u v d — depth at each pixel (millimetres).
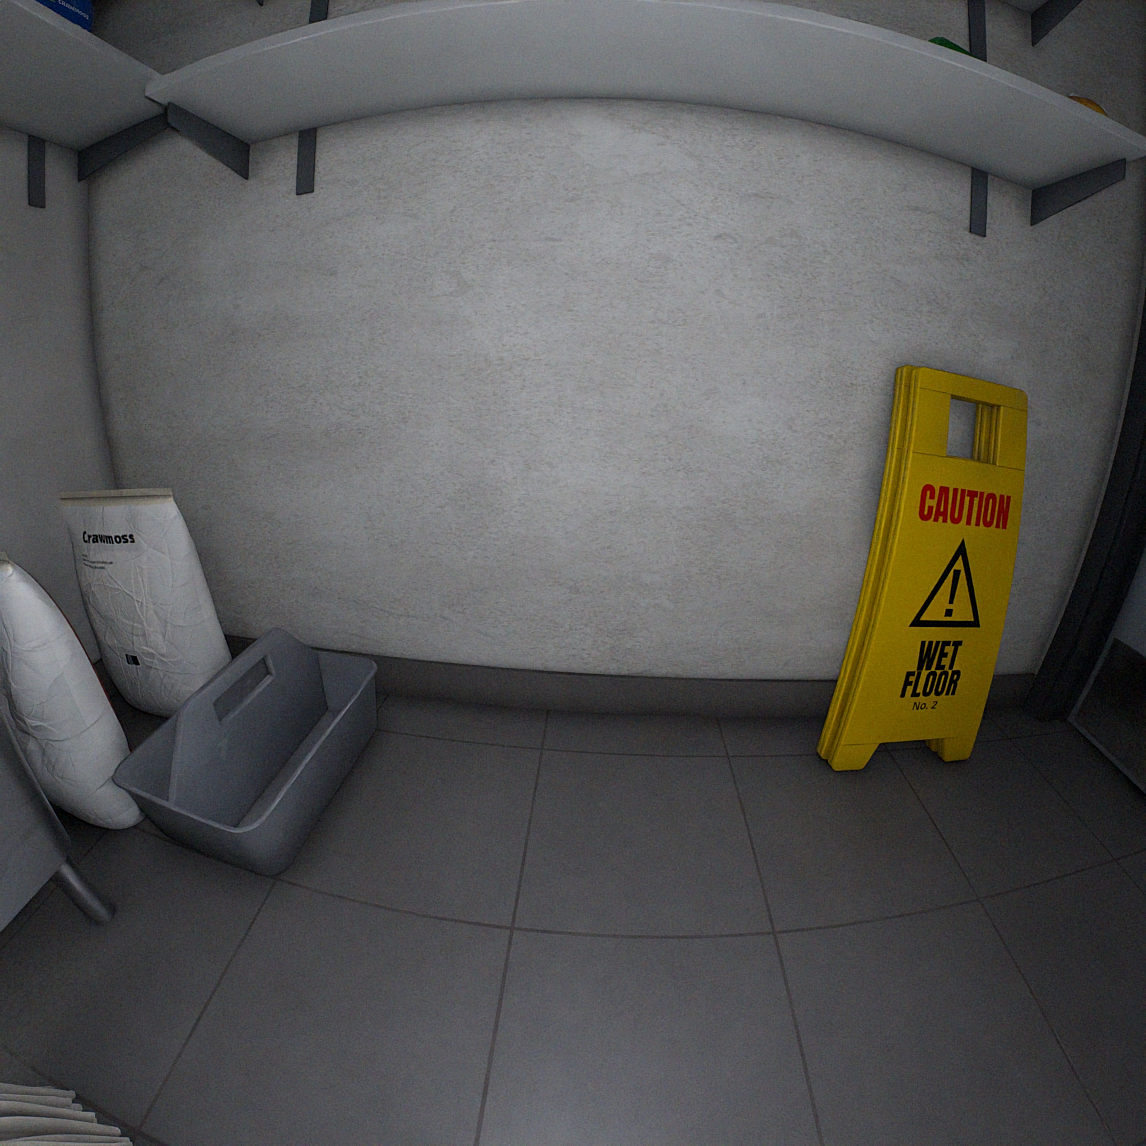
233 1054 263
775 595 719
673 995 372
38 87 292
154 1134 181
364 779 630
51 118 355
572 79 428
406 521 710
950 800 576
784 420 620
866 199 493
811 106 421
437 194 532
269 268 572
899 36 270
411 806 595
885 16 377
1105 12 296
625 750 724
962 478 556
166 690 628
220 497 714
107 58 299
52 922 309
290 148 502
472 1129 248
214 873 441
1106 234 442
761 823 581
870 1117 233
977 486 556
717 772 676
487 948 418
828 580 704
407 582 749
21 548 520
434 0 290
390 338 609
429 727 751
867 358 577
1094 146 295
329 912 430
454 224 548
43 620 363
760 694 779
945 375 529
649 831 576
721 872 512
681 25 316
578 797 631
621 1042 328
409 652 800
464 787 637
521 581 736
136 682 622
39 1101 141
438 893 476
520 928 443
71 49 262
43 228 449
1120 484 552
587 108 479
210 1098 222
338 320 601
